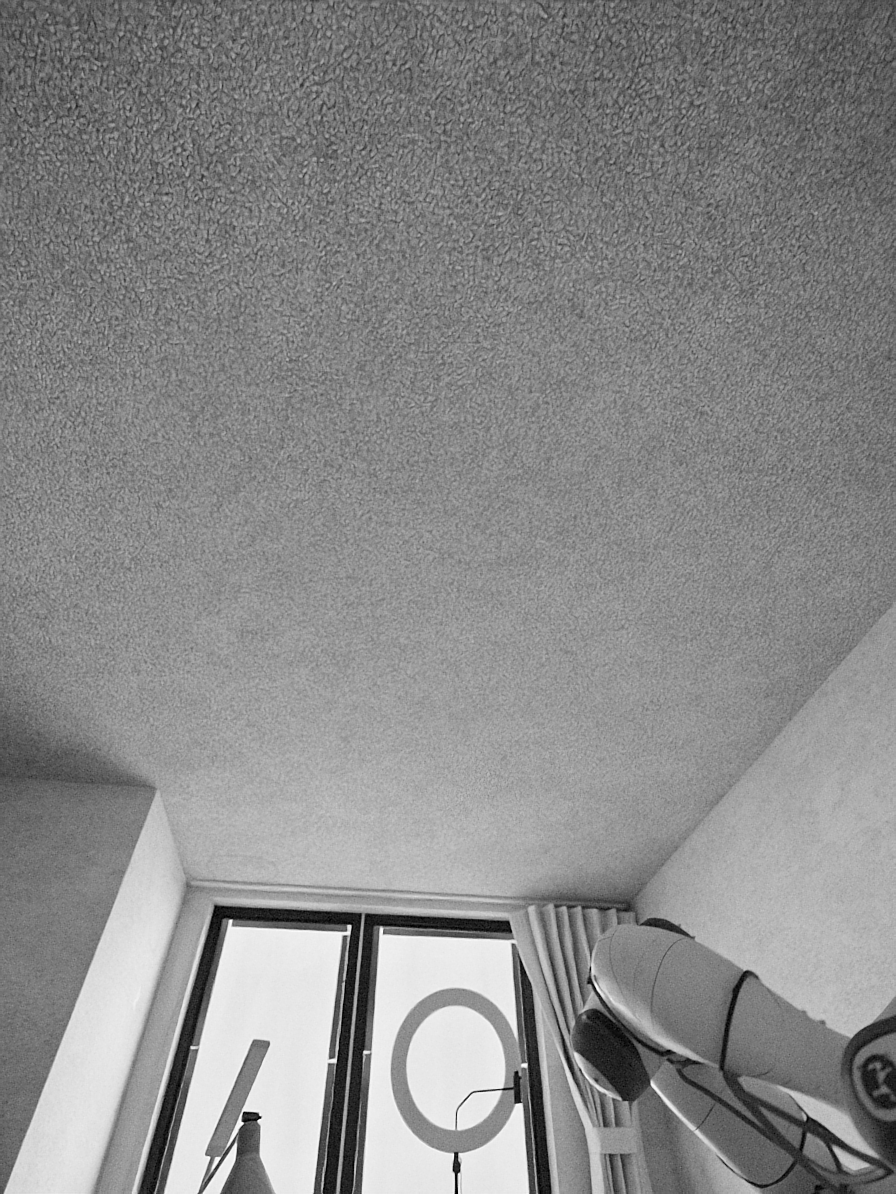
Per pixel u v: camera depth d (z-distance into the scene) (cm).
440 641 188.2
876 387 135.4
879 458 147.3
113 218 112.2
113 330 125.4
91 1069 206.9
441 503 154.5
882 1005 168.1
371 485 150.7
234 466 146.8
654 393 135.7
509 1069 209.0
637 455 146.0
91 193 109.6
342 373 131.9
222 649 189.5
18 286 119.7
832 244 116.3
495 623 183.2
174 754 227.1
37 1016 184.9
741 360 131.0
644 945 68.7
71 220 112.3
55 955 196.9
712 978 62.2
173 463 146.1
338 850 279.8
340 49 97.1
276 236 114.4
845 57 98.4
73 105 101.3
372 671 197.2
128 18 94.4
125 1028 236.4
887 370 132.8
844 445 144.8
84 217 112.0
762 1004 61.3
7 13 93.9
